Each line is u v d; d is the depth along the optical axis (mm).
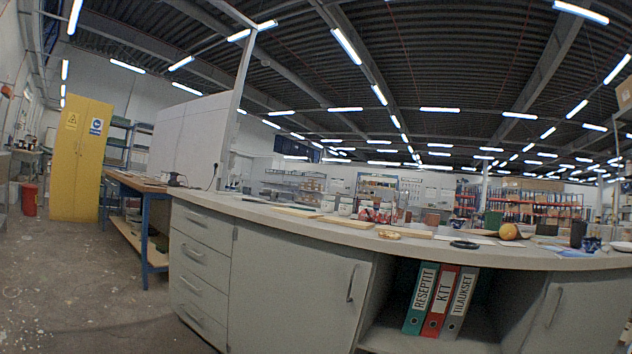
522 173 16748
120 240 2445
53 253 1333
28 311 521
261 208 1065
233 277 960
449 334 627
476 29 4196
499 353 442
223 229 1026
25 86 2245
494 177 19430
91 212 2646
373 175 10420
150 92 9783
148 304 1351
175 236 1256
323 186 9029
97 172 2733
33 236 1362
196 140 2517
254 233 922
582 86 3446
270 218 849
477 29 4177
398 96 9855
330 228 750
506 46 4211
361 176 11164
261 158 16129
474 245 519
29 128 3563
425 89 8563
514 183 12281
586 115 4523
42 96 4027
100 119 2691
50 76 4709
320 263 756
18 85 1805
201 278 1086
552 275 341
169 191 1280
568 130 6537
